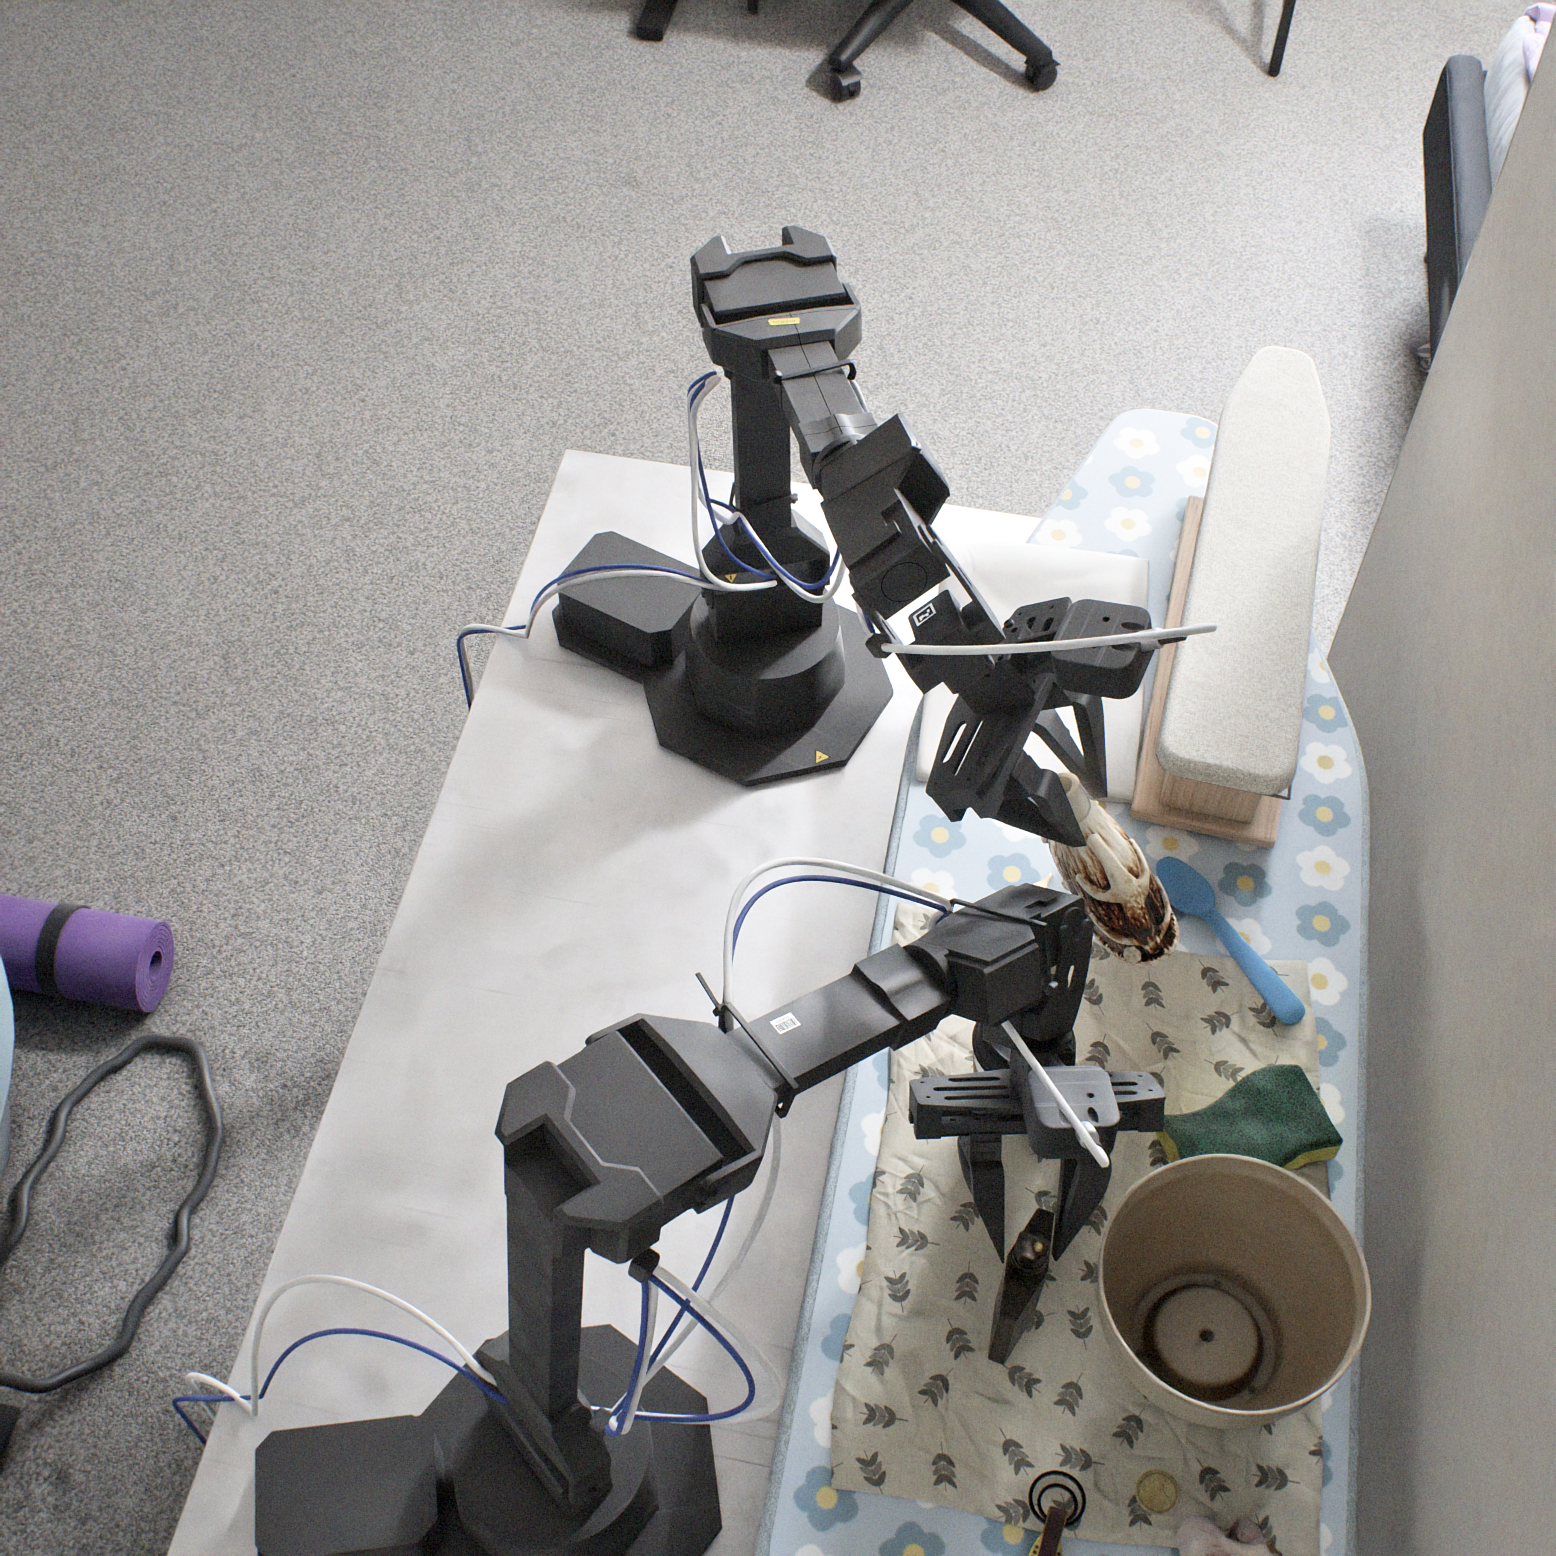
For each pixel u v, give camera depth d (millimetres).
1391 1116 1408
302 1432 1216
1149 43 3563
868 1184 1273
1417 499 1661
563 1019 1457
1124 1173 1277
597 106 3430
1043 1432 1174
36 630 2698
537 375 3011
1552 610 1192
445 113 3417
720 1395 1287
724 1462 1260
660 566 1656
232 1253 2156
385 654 2675
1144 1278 1213
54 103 3438
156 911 2424
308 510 2837
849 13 3611
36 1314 2110
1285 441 1540
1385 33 3596
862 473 1097
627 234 3217
